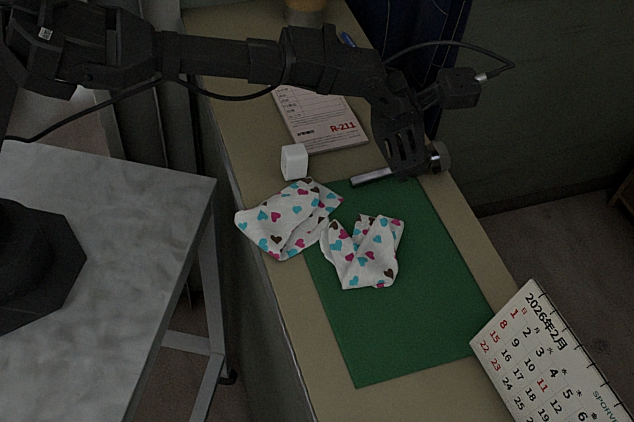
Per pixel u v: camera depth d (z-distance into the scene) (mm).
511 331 659
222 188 1118
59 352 795
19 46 566
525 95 1601
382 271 753
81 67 571
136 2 1009
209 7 1088
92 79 582
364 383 681
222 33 1045
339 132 914
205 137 1207
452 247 806
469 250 808
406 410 668
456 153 1706
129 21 621
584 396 585
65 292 838
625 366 1748
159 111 1144
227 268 1334
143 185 975
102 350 801
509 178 1905
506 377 673
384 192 855
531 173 1925
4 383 764
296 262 774
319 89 686
